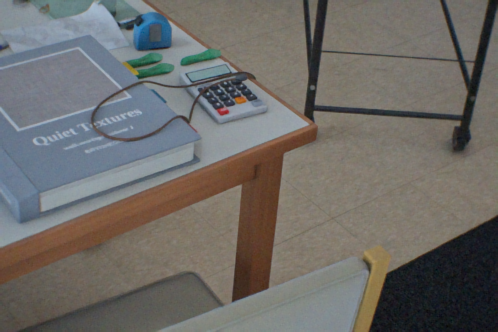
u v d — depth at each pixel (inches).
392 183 122.47
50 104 72.54
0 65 76.18
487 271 110.77
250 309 52.30
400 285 107.97
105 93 74.18
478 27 155.34
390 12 157.08
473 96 123.13
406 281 108.54
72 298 103.18
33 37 83.57
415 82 141.27
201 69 79.92
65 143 69.03
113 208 67.24
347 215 117.01
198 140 73.91
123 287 104.98
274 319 53.30
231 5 155.06
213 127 75.35
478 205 120.31
